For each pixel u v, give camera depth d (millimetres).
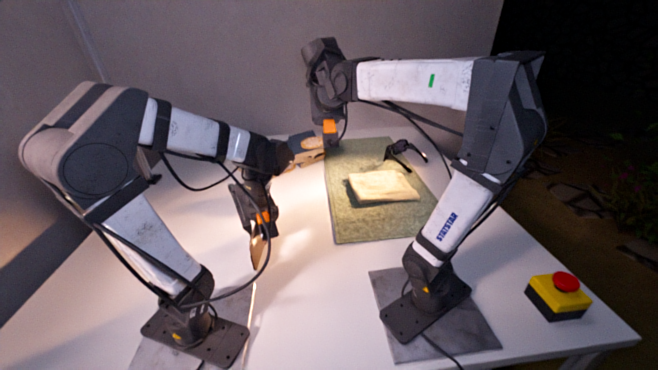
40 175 274
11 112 811
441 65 326
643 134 3113
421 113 1518
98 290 601
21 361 478
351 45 1279
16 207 796
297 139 1098
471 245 687
